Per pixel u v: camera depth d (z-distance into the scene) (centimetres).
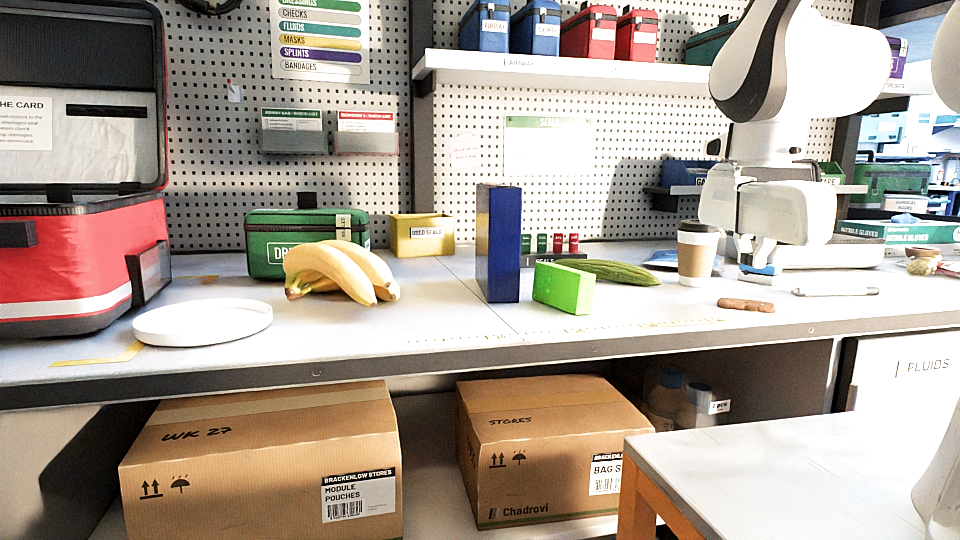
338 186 121.6
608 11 107.8
